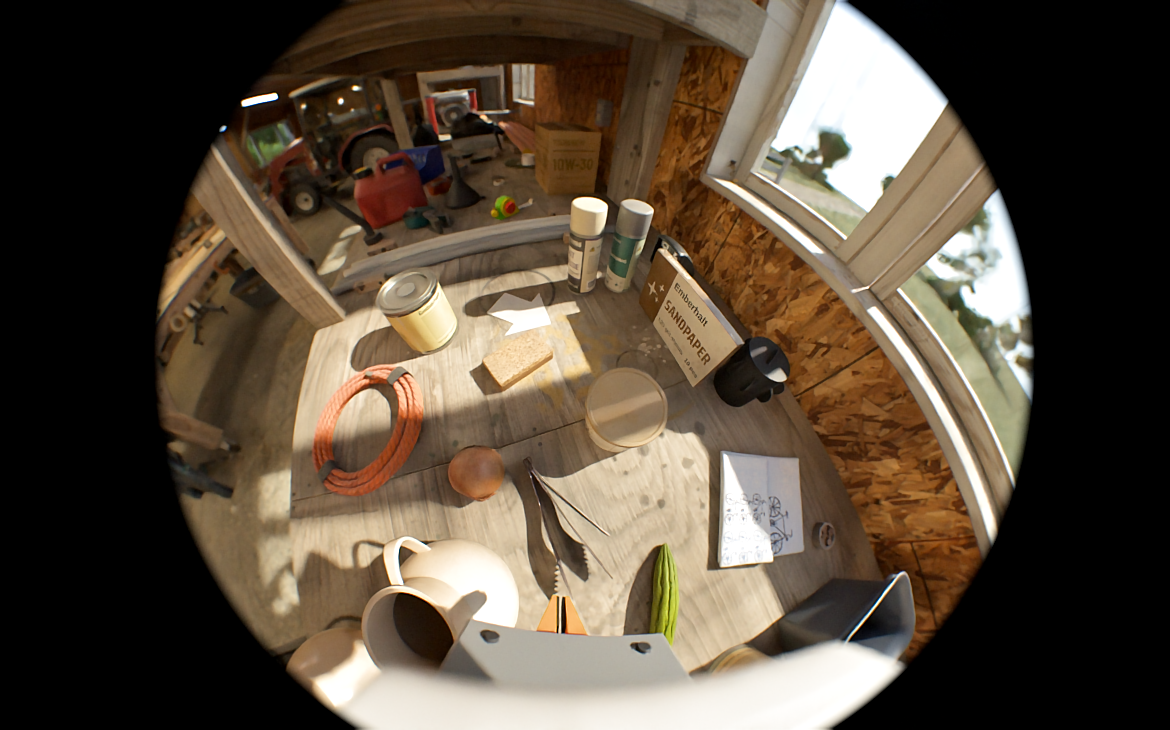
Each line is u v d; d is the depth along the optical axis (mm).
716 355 353
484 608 145
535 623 213
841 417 353
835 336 341
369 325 414
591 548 278
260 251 201
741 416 411
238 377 1024
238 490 651
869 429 298
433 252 532
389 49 367
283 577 533
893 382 250
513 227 609
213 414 791
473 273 525
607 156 845
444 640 152
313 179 2297
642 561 273
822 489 341
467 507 283
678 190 594
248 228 164
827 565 261
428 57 464
